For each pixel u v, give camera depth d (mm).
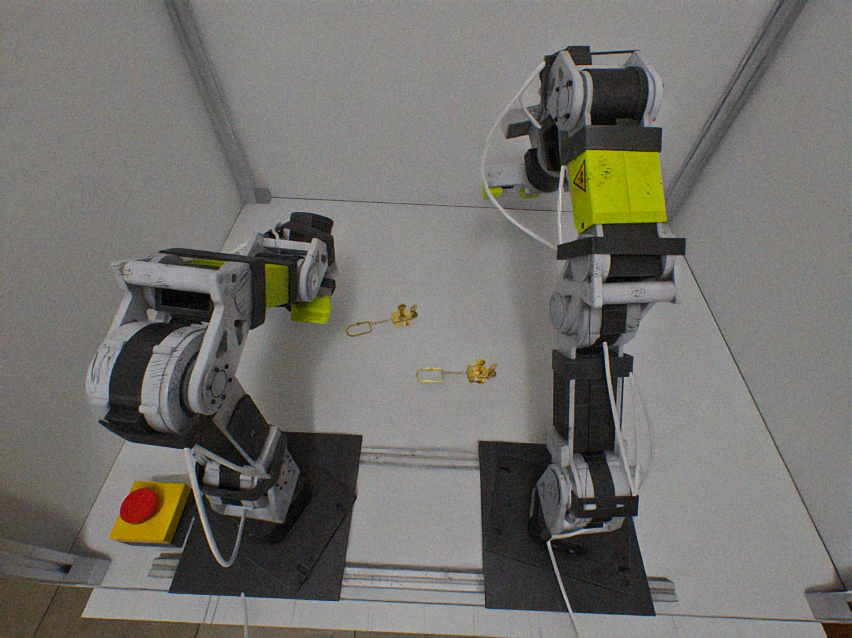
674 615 520
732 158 784
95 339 565
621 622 513
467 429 658
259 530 479
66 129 505
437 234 940
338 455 600
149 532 508
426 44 731
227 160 896
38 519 493
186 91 741
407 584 511
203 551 521
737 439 661
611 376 427
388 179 953
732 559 557
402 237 930
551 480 460
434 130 856
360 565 540
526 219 982
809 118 625
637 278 380
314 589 500
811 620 519
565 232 957
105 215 572
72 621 1053
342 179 957
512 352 750
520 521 545
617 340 406
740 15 680
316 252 480
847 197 562
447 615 512
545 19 695
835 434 563
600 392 432
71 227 519
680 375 731
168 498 533
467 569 540
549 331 781
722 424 676
